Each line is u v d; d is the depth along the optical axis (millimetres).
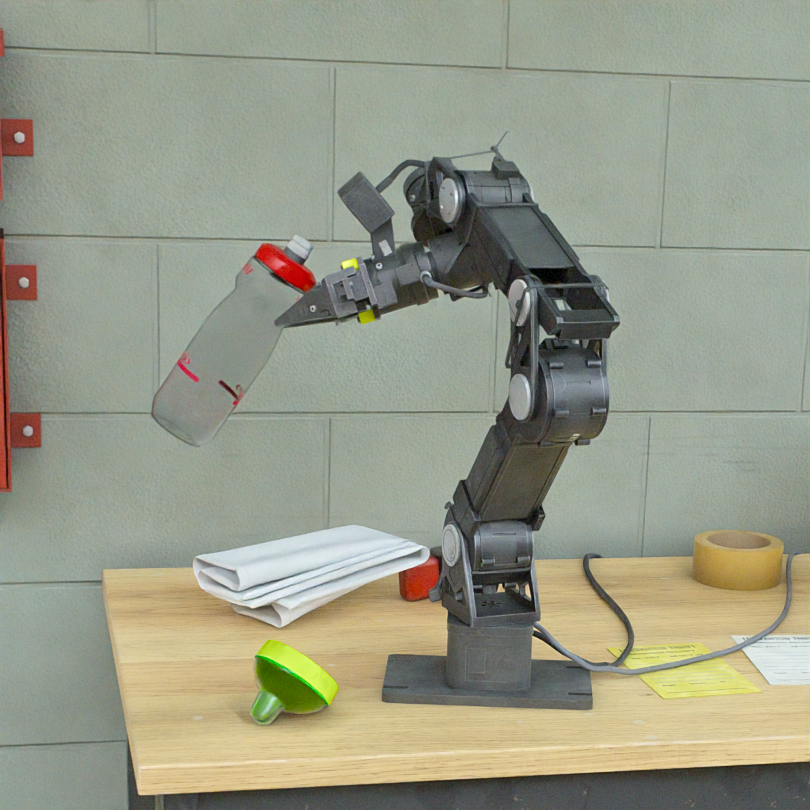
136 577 2423
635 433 2608
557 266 1898
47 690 2507
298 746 1913
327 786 1930
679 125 2507
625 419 2599
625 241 2532
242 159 2384
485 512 2011
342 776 1898
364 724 1979
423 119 2425
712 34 2485
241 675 2100
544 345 1890
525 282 1854
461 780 1964
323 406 2494
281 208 2412
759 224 2571
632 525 2644
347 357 2484
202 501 2489
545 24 2430
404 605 2368
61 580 2472
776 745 2007
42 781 2539
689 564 2604
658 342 2581
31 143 2316
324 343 2472
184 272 2404
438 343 2508
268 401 2474
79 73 2311
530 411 1869
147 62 2326
